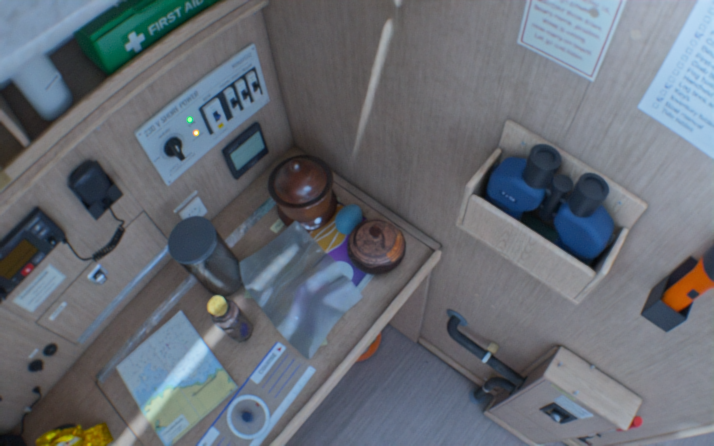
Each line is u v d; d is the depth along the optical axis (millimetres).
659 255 607
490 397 1644
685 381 778
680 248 570
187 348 856
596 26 433
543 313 957
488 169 646
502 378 1328
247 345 879
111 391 790
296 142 1144
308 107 968
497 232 656
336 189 1093
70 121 542
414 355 1718
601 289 759
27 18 178
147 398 788
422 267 976
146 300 908
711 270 490
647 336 763
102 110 587
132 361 826
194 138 829
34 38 190
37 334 682
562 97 533
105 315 840
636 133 497
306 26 755
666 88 428
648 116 469
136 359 830
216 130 860
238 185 1050
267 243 1006
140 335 864
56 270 670
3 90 600
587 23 438
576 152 582
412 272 990
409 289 948
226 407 805
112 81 576
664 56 405
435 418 1593
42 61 498
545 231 710
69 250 682
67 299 723
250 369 853
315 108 951
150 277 931
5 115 454
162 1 601
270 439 783
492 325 1182
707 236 522
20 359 664
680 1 351
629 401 932
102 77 614
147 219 837
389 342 1740
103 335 852
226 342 878
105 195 671
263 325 905
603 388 949
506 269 924
